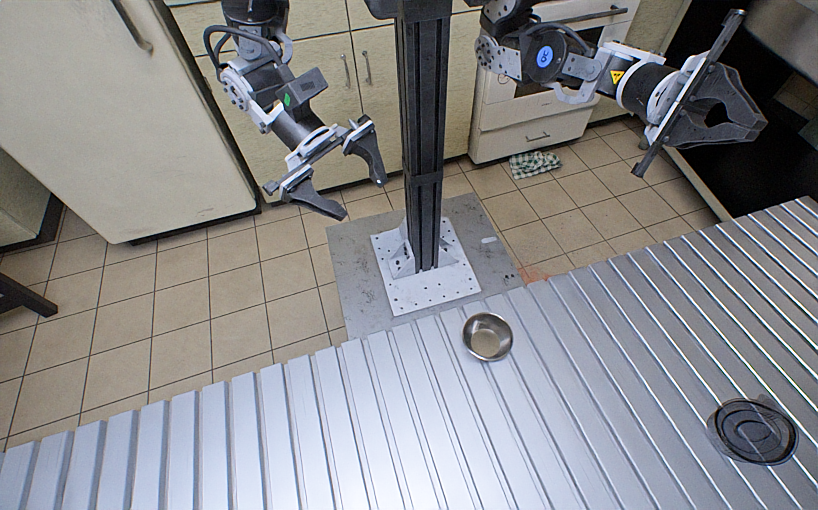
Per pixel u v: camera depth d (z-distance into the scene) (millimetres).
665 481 451
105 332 1357
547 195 1758
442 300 889
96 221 1346
